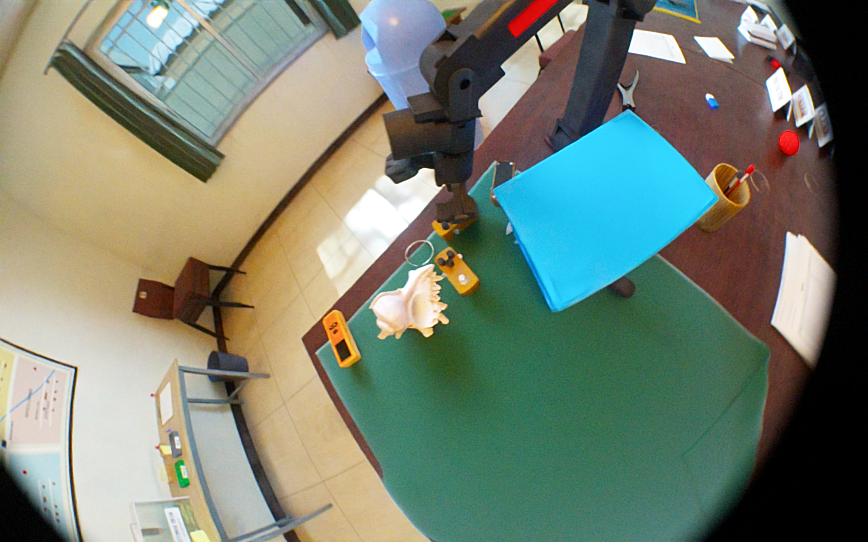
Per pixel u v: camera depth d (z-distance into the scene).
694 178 0.132
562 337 0.293
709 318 0.148
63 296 0.711
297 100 1.846
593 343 0.261
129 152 1.184
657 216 0.157
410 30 0.799
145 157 1.292
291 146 2.044
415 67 0.927
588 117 0.250
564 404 0.240
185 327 1.628
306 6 1.467
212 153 1.576
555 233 0.227
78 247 1.031
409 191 1.600
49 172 0.720
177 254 1.822
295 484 0.922
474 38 0.167
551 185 0.250
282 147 1.998
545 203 0.247
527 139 0.489
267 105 1.722
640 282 0.253
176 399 0.754
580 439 0.196
